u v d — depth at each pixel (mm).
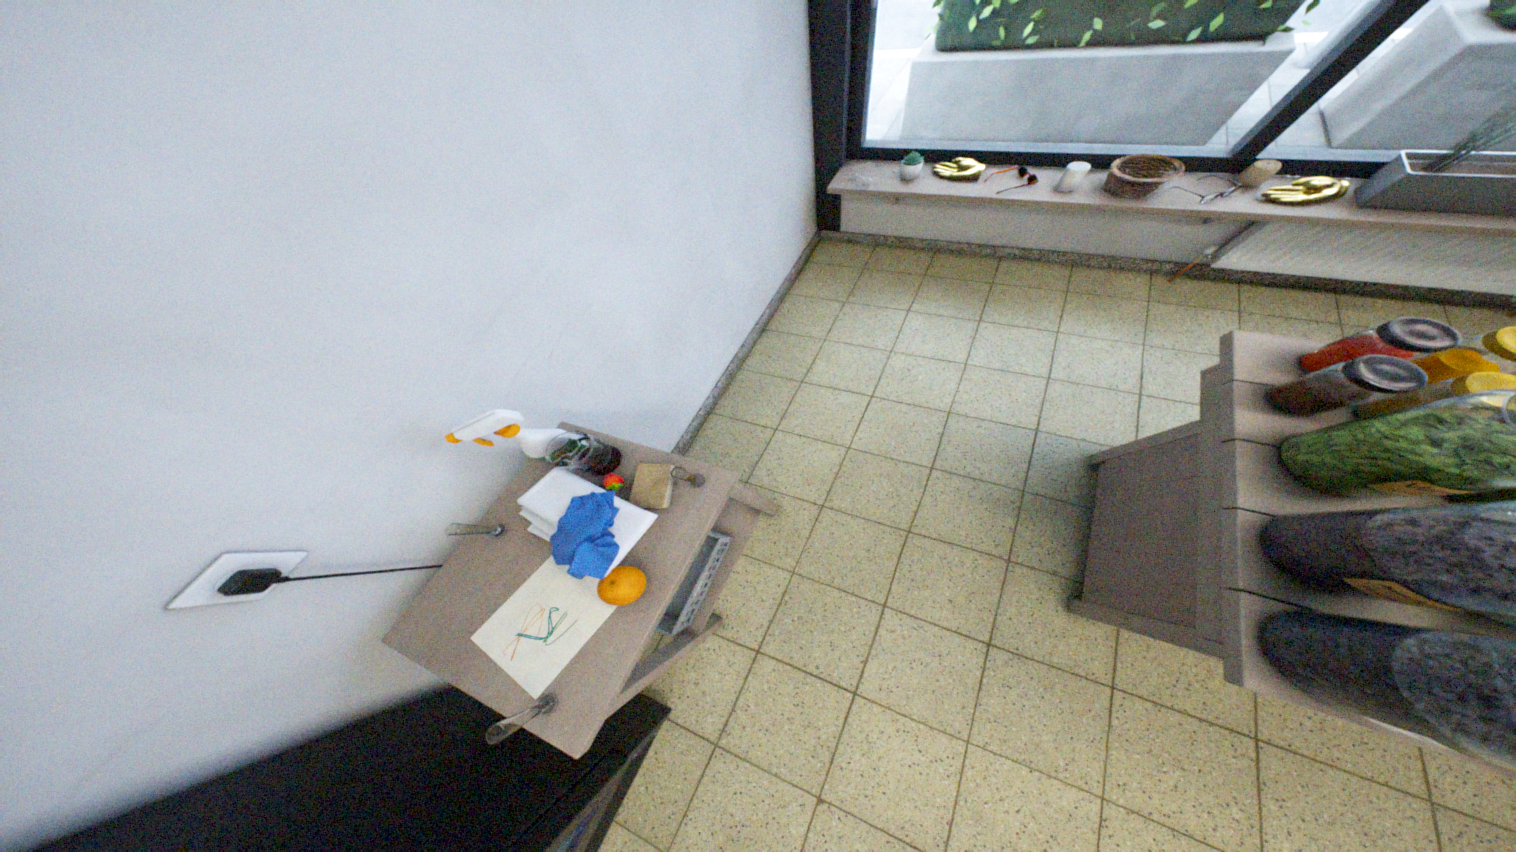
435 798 608
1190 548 799
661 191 908
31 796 414
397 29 442
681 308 1163
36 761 408
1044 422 1381
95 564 395
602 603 609
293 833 503
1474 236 1138
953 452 1372
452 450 688
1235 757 908
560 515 618
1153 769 916
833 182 1571
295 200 422
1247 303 1507
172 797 499
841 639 1136
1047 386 1449
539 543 675
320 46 399
